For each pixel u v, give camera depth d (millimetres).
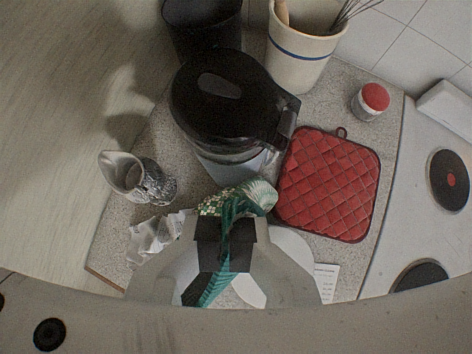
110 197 375
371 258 360
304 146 385
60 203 259
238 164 183
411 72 375
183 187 380
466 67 284
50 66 174
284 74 361
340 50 420
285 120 154
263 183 237
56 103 202
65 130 231
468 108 319
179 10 264
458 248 352
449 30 247
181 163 389
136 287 53
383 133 405
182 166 388
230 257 82
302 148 384
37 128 188
